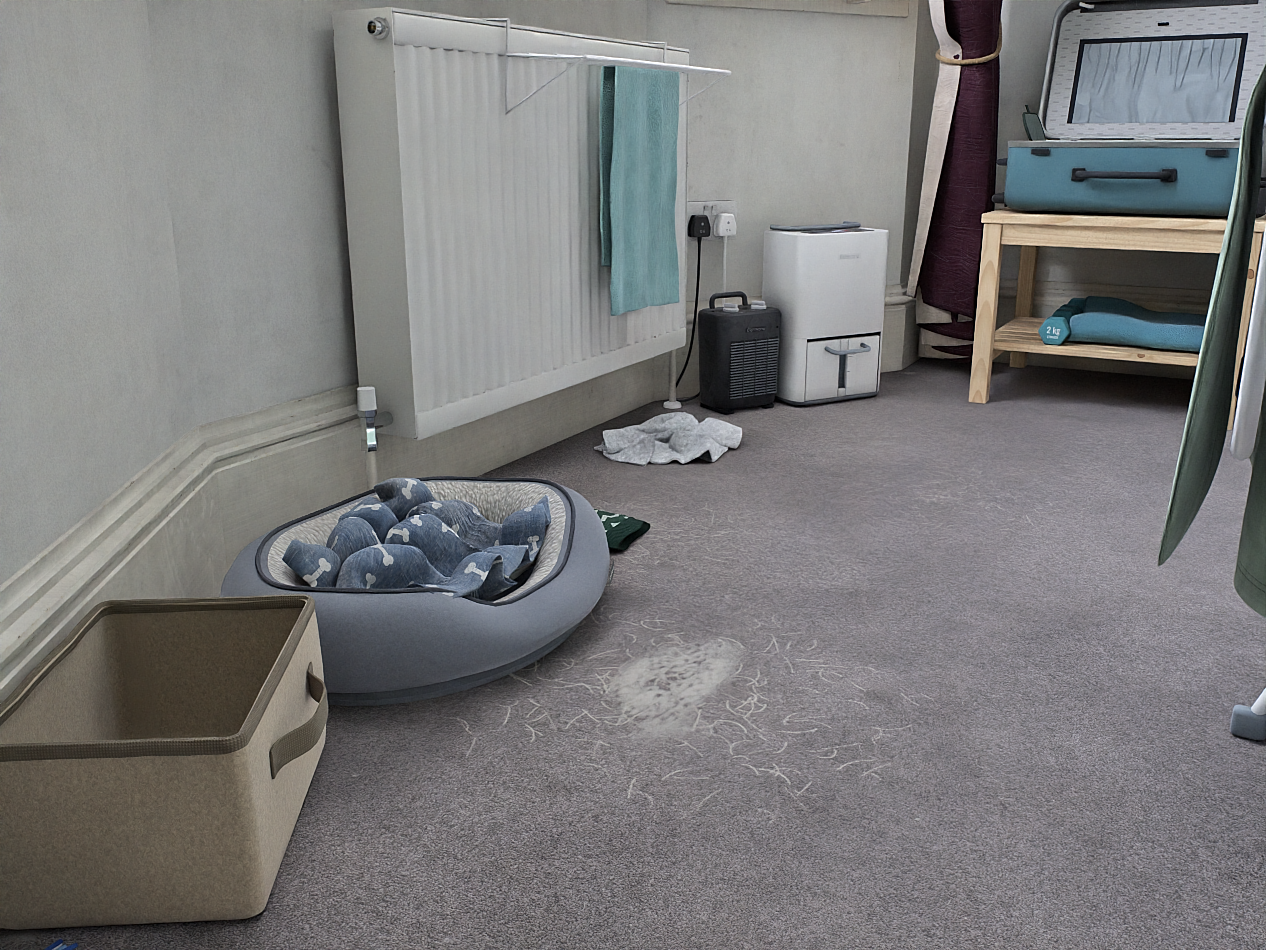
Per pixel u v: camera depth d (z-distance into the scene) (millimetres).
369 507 1417
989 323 2494
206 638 1086
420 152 1594
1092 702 1207
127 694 1100
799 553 1639
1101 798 1033
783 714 1184
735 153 2543
